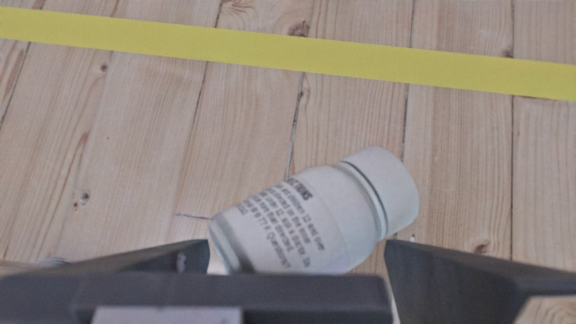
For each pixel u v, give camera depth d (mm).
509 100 283
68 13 322
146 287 65
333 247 151
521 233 259
